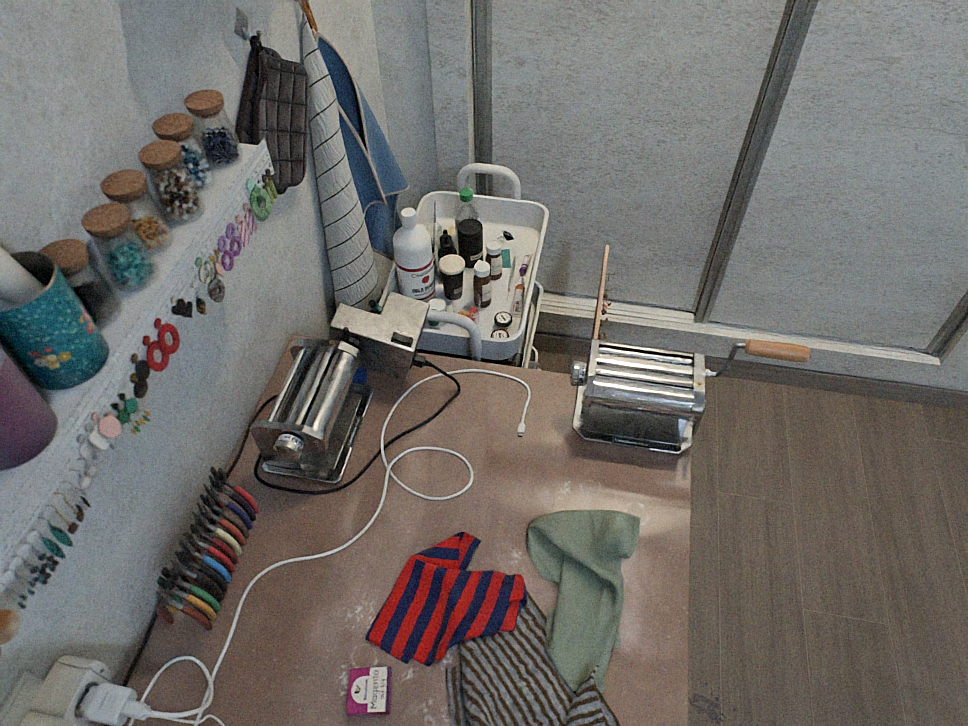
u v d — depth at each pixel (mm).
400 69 1635
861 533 1875
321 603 1010
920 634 1707
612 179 1825
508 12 1549
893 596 1767
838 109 1537
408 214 1339
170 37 874
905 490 1957
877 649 1685
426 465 1155
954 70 1432
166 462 1000
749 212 1779
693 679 1643
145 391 755
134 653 989
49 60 695
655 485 1131
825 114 1551
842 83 1494
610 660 959
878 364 2051
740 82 1571
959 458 2022
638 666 954
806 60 1472
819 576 1800
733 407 2138
